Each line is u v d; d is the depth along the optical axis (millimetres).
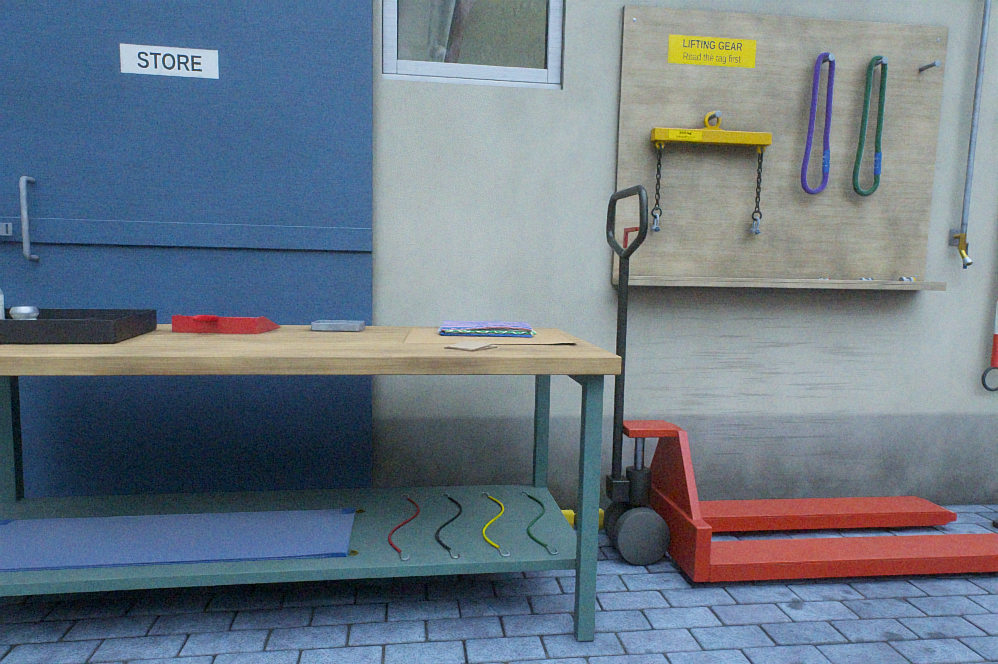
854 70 2548
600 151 2469
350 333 2001
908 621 1884
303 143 2282
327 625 1794
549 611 1883
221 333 1927
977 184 2687
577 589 1735
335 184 2311
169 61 2199
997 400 2805
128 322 1744
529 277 2483
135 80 2192
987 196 2699
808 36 2509
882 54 2556
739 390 2645
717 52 2468
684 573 2135
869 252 2636
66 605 1868
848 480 2752
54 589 1589
